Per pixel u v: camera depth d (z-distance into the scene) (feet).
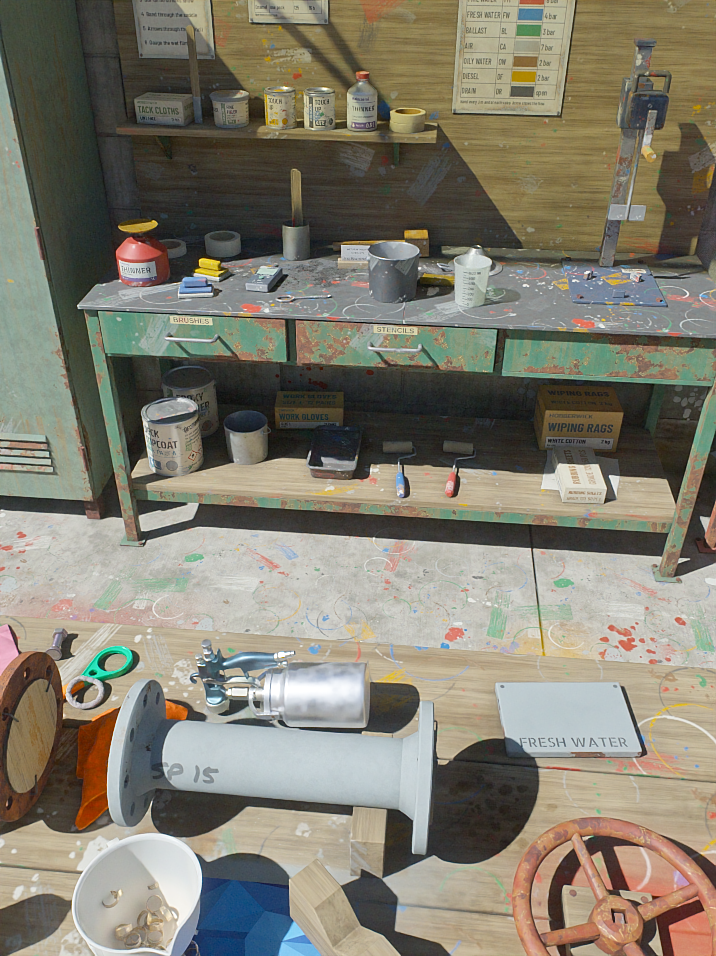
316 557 9.295
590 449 9.368
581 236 8.993
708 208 8.851
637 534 9.656
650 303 7.876
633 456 9.623
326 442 9.633
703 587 8.933
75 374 8.786
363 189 8.936
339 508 9.059
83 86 8.559
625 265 8.657
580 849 3.546
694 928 3.505
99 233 9.190
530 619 8.530
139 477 9.226
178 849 3.409
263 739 3.666
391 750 3.624
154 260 8.096
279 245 9.167
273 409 10.437
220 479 9.203
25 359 8.573
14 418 8.993
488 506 8.858
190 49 8.026
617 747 4.185
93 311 7.920
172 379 9.695
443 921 3.529
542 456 9.612
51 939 3.459
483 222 9.009
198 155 8.902
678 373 7.723
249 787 3.621
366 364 7.913
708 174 8.524
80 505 10.044
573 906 3.485
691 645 8.249
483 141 8.553
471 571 9.121
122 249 8.106
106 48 8.541
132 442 10.885
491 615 8.559
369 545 9.469
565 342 7.659
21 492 9.553
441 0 7.893
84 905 3.286
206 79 8.476
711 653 8.153
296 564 9.197
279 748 3.633
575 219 8.899
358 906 3.579
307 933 3.431
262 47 8.263
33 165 7.608
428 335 7.689
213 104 8.200
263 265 8.684
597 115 8.317
